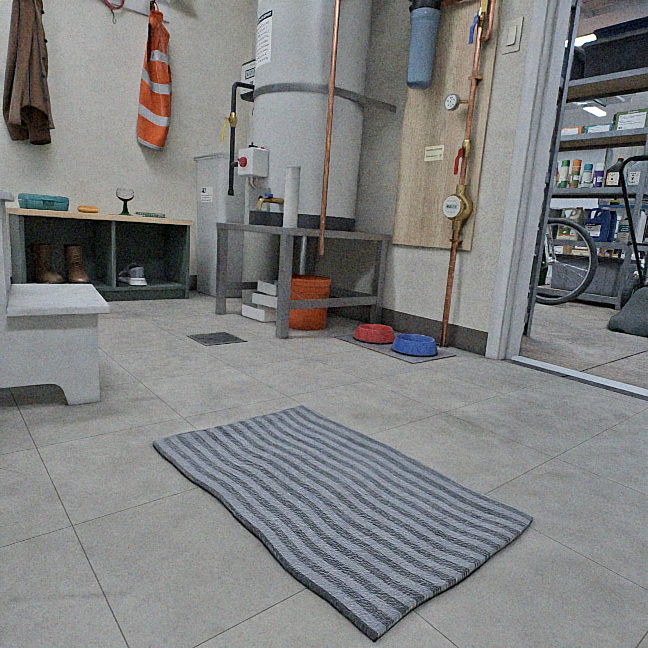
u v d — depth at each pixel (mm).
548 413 1356
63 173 2613
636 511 879
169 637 545
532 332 2566
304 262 2799
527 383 1630
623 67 3666
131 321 2143
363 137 2422
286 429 1111
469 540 744
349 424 1181
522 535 783
